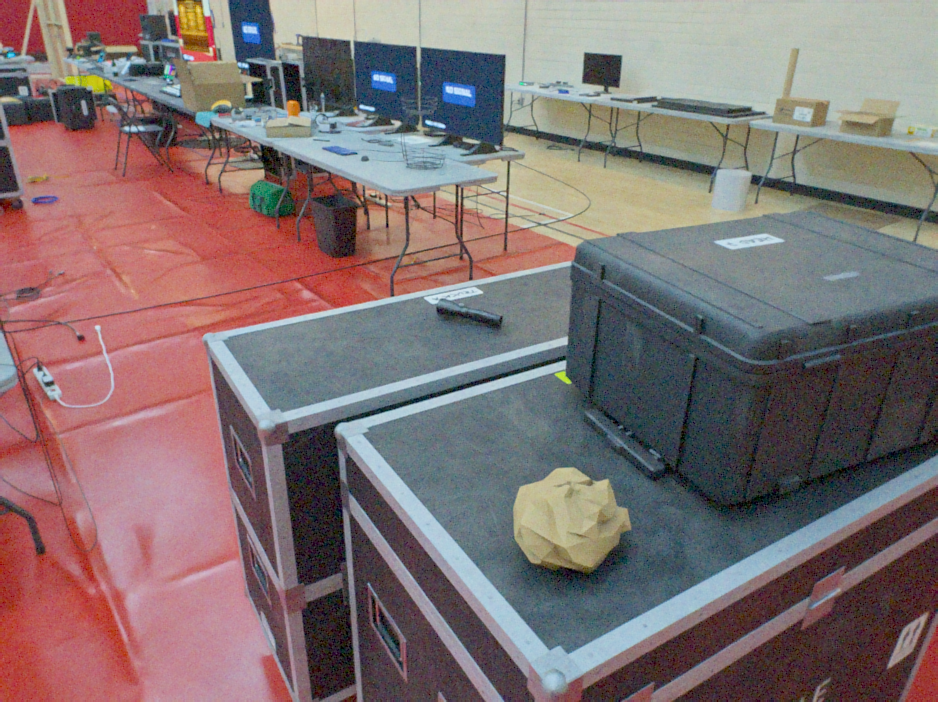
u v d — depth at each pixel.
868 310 1.038
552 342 1.644
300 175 7.566
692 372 1.074
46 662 1.966
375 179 4.149
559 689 0.820
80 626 2.080
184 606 2.154
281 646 1.684
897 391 1.138
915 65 5.974
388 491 1.156
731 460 1.048
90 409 3.185
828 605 1.176
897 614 1.407
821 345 1.005
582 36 8.800
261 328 1.695
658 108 7.230
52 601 2.166
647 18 7.978
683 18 7.615
